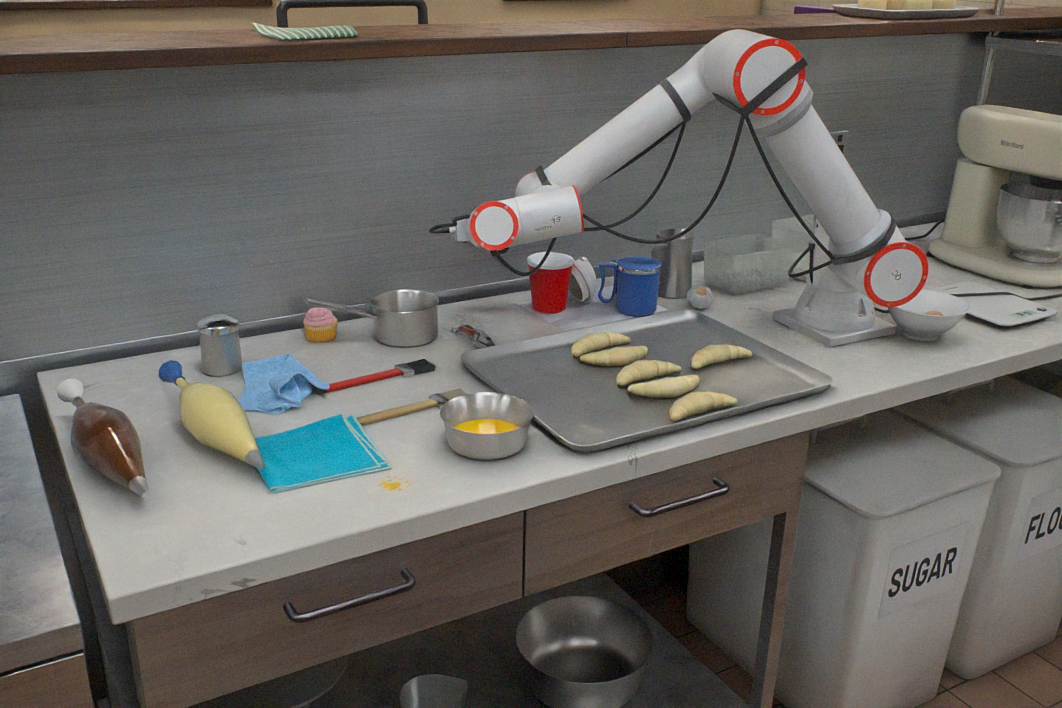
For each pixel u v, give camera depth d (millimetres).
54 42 1592
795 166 1684
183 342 1863
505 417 1556
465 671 2065
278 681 1866
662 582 2744
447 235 2058
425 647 2131
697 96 1748
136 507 1339
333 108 1852
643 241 1773
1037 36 2591
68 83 1626
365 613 1363
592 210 2213
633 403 1655
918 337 1942
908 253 1745
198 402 1473
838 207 1710
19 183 1640
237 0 3441
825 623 2128
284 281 1920
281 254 1898
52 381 1699
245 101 1771
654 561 2699
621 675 2058
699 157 2309
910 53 2526
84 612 1949
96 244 1730
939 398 2440
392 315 1839
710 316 2046
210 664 1270
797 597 2191
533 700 1991
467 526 1399
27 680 1160
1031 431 2286
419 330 1857
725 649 2469
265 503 1354
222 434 1432
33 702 1173
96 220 1717
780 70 1587
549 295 2017
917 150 2658
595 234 2239
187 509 1337
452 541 1394
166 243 1787
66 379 1542
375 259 1997
